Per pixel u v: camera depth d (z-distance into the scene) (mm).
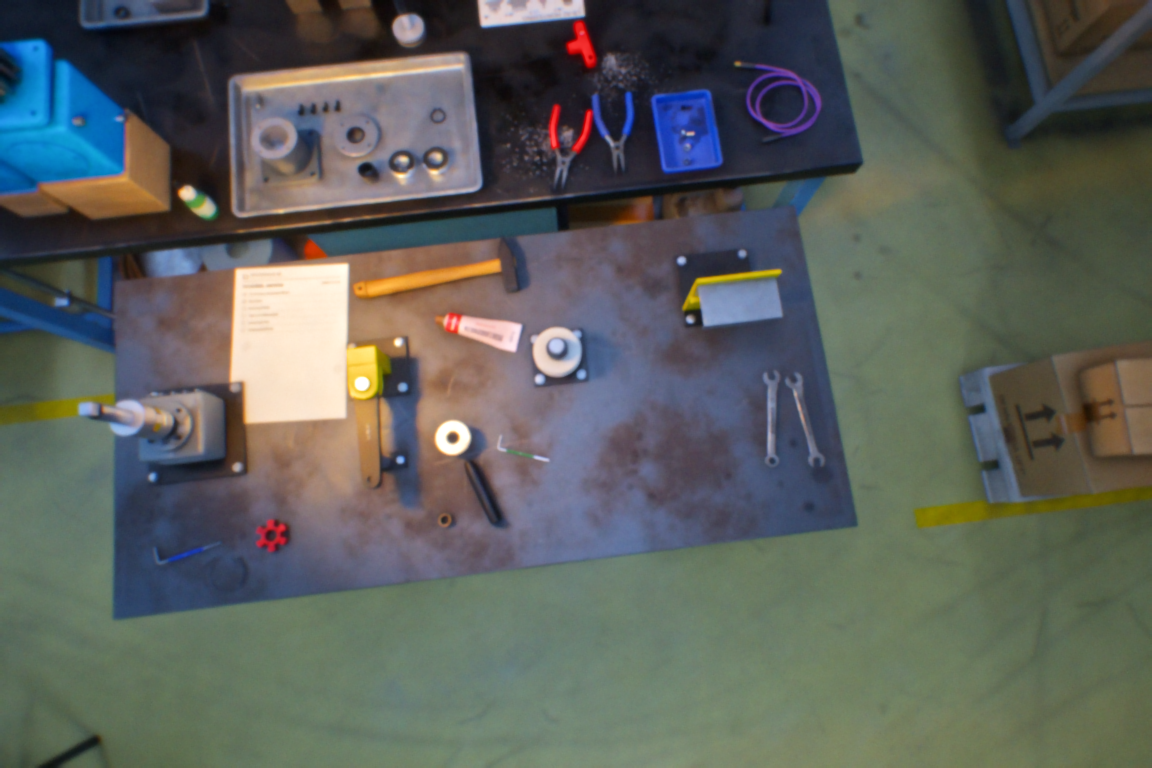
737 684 2015
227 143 1364
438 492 1232
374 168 1318
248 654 2024
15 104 1030
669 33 1417
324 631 2038
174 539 1214
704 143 1365
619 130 1373
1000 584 2074
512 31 1416
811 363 1282
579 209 1972
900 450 2151
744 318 1139
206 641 2031
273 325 1291
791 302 1305
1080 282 2262
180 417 1156
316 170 1336
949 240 2289
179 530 1217
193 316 1294
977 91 2397
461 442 1215
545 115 1379
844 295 2249
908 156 2348
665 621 2048
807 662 2028
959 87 2400
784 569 2079
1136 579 2078
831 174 1393
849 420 2169
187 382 1269
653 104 1357
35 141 1079
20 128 1060
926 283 2259
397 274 1312
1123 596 2068
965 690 2014
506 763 1970
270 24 1417
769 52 1409
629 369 1278
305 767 1966
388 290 1285
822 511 1229
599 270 1316
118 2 1422
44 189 1206
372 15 1422
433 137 1365
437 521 1222
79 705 1995
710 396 1269
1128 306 2247
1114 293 2255
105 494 2113
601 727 1990
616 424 1258
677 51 1409
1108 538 2102
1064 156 2350
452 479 1237
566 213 2098
